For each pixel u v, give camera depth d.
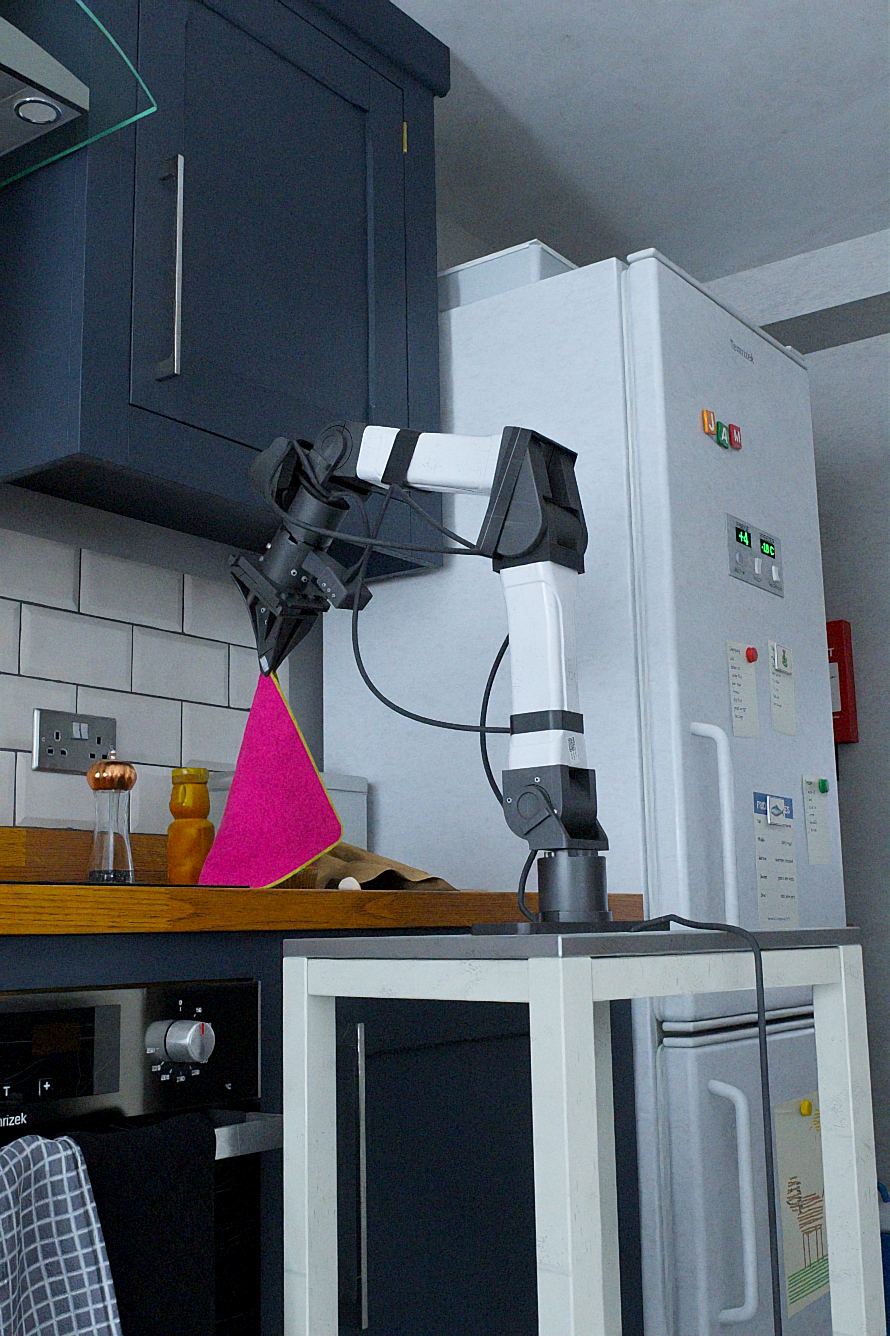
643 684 2.087
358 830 2.268
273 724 1.589
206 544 2.322
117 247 1.779
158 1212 1.162
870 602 3.238
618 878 2.056
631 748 2.072
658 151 2.769
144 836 2.118
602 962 1.092
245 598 1.598
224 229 1.957
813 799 2.397
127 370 1.768
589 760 2.110
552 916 1.302
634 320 2.166
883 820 3.155
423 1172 1.608
